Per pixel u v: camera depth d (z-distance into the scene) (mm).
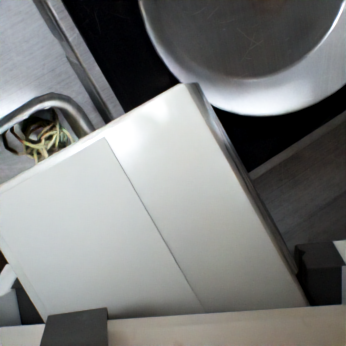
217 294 133
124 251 132
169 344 102
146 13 445
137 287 133
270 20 515
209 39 503
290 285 132
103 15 476
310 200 719
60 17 470
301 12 522
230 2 499
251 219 130
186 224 131
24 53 562
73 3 466
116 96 500
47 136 575
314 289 145
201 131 128
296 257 158
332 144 704
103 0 473
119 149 130
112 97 503
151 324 108
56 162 131
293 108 504
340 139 705
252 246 131
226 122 539
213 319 108
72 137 599
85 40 478
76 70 522
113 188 130
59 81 581
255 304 133
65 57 576
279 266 131
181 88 127
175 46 493
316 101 507
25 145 573
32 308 147
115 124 129
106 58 487
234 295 133
